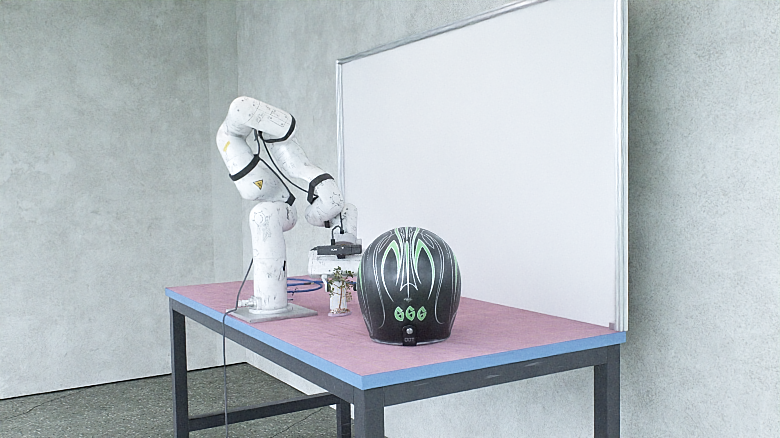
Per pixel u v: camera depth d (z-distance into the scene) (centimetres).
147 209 420.7
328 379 160.2
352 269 213.0
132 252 417.2
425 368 152.5
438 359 157.0
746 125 173.7
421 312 166.5
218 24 438.4
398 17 295.9
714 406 184.1
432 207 252.9
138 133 416.5
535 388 238.4
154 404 374.6
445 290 168.5
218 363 446.2
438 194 249.4
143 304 421.5
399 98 267.9
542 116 204.7
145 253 421.0
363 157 292.8
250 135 433.1
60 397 389.9
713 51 180.1
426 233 175.9
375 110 283.1
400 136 268.5
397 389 150.4
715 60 179.7
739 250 176.6
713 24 179.7
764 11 168.8
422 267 166.8
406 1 290.6
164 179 425.1
